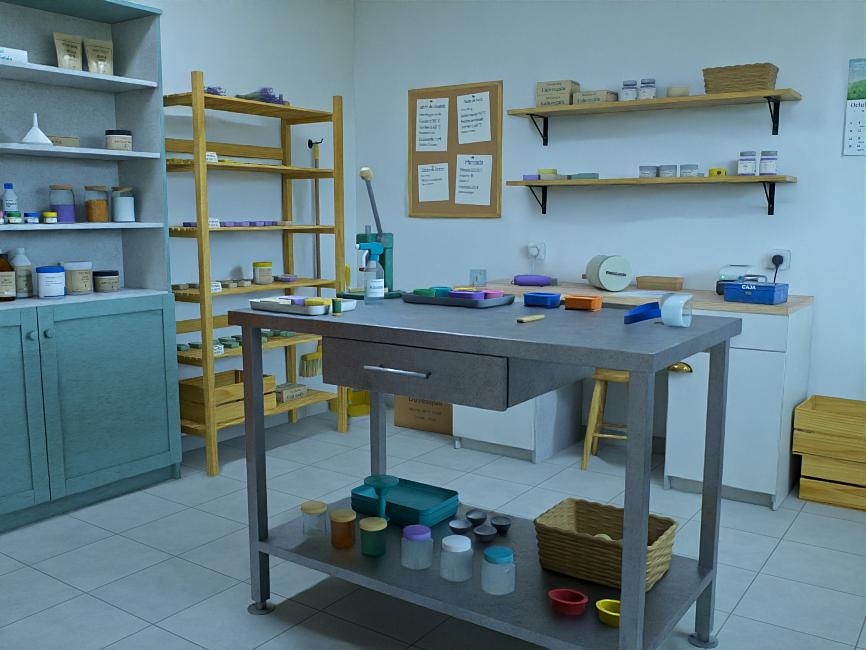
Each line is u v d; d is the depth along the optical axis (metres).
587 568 2.035
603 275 3.565
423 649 2.141
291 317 2.075
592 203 3.964
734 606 2.374
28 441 2.922
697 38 3.587
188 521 3.026
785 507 3.178
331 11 4.501
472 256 4.393
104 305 3.122
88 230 3.388
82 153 3.058
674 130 3.694
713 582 2.135
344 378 2.012
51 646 2.142
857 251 3.327
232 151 3.977
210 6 3.825
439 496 2.547
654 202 3.788
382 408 2.723
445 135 4.383
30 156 3.156
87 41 3.226
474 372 1.790
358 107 4.714
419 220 4.564
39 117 3.172
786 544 2.820
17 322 2.845
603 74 3.853
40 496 2.969
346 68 4.642
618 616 1.806
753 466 3.146
